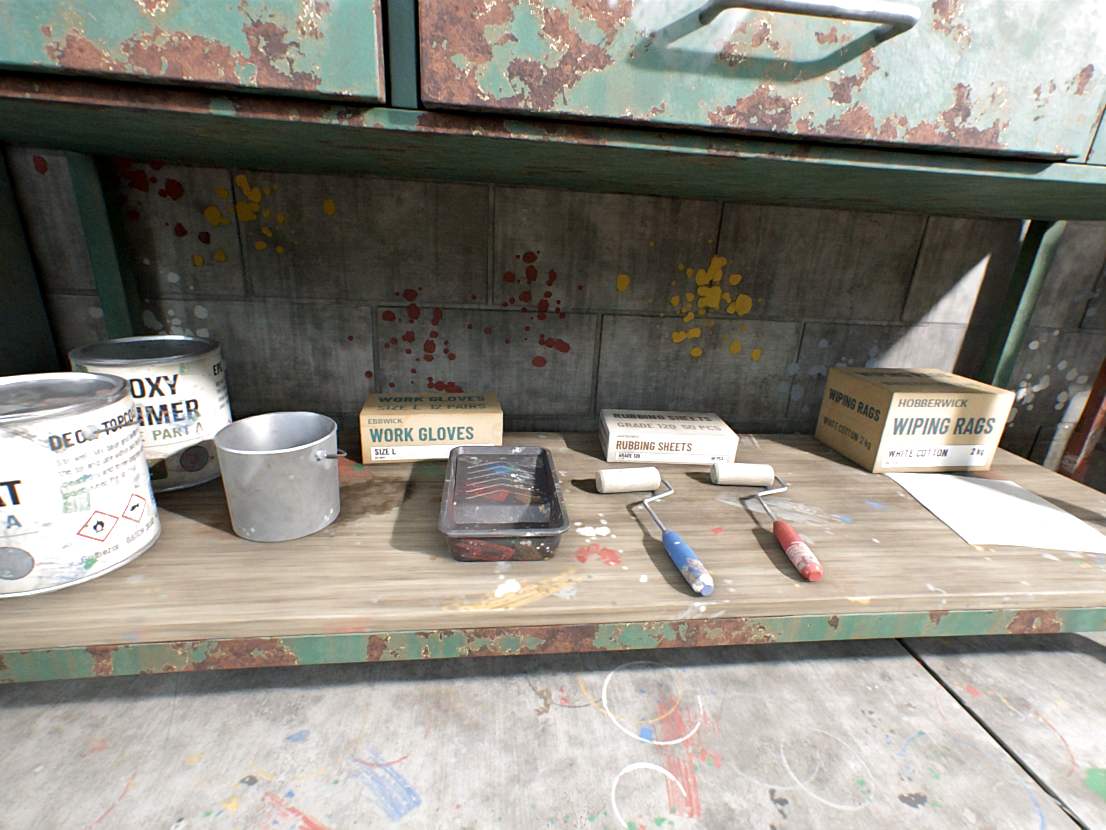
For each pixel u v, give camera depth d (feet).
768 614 2.130
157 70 1.195
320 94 1.250
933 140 1.447
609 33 1.272
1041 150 1.491
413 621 1.940
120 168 3.006
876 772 2.259
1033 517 2.894
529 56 1.269
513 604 2.001
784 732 2.408
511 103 1.298
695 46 1.303
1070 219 3.270
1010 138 1.470
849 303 3.805
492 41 1.250
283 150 1.952
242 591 1.985
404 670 2.613
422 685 2.536
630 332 3.686
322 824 1.948
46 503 1.852
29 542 1.860
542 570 2.205
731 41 1.309
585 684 2.595
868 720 2.497
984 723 2.531
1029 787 2.237
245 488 2.184
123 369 2.402
